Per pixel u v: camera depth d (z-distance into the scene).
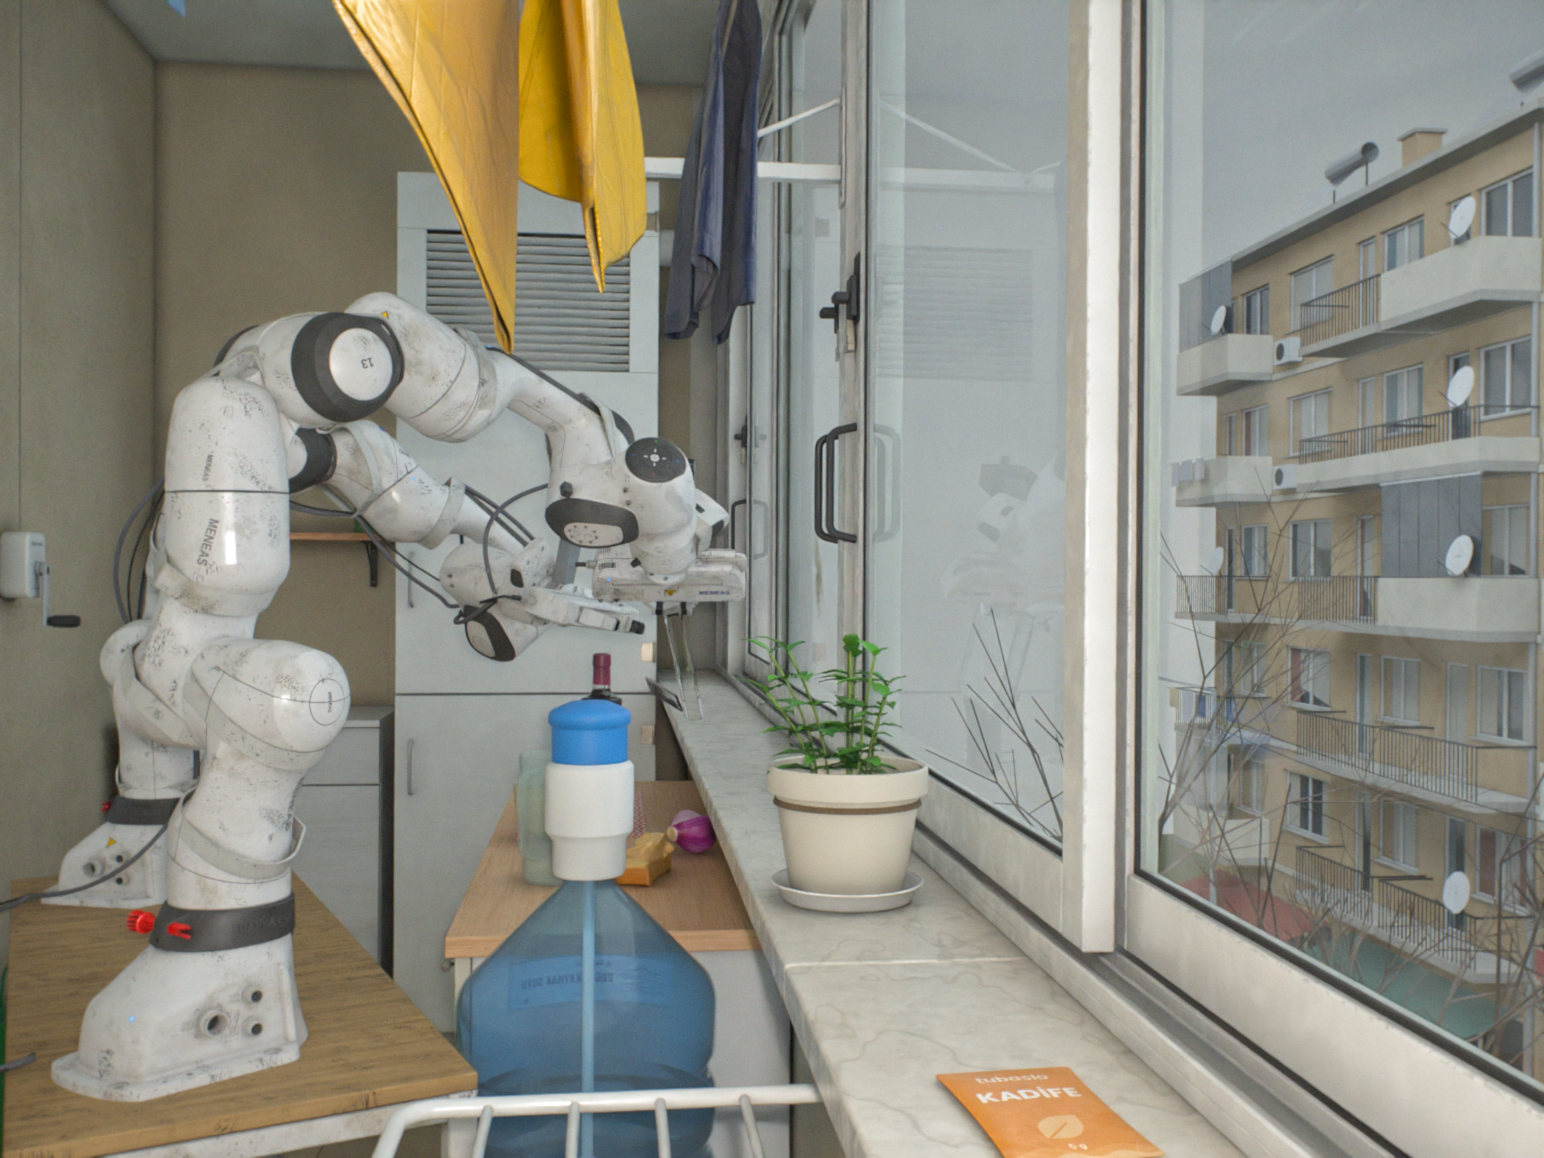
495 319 0.746
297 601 3.790
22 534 2.799
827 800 1.069
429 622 3.384
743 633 3.437
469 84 0.536
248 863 1.272
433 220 3.380
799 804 1.090
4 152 2.810
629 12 3.397
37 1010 1.419
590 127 0.490
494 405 1.499
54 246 3.063
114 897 1.872
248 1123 1.156
